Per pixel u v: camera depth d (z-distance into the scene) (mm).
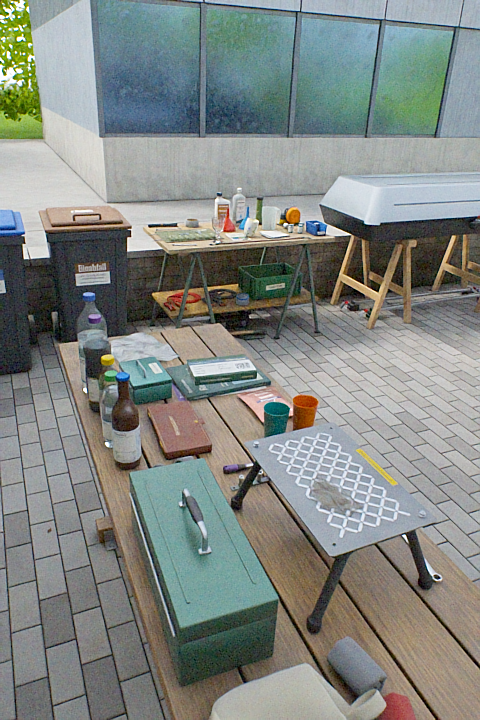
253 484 1378
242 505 1314
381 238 3909
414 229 3969
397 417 3161
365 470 1165
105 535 2211
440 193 3987
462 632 1028
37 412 3066
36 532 2264
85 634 1860
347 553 962
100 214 3235
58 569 2099
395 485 1124
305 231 3953
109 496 1325
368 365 3735
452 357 3894
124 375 1327
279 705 780
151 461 1452
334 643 998
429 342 4111
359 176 4215
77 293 3357
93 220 3227
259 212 4050
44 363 3587
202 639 880
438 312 4673
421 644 1003
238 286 4198
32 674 1730
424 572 1093
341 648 931
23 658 1776
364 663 907
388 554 1193
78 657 1787
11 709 1632
